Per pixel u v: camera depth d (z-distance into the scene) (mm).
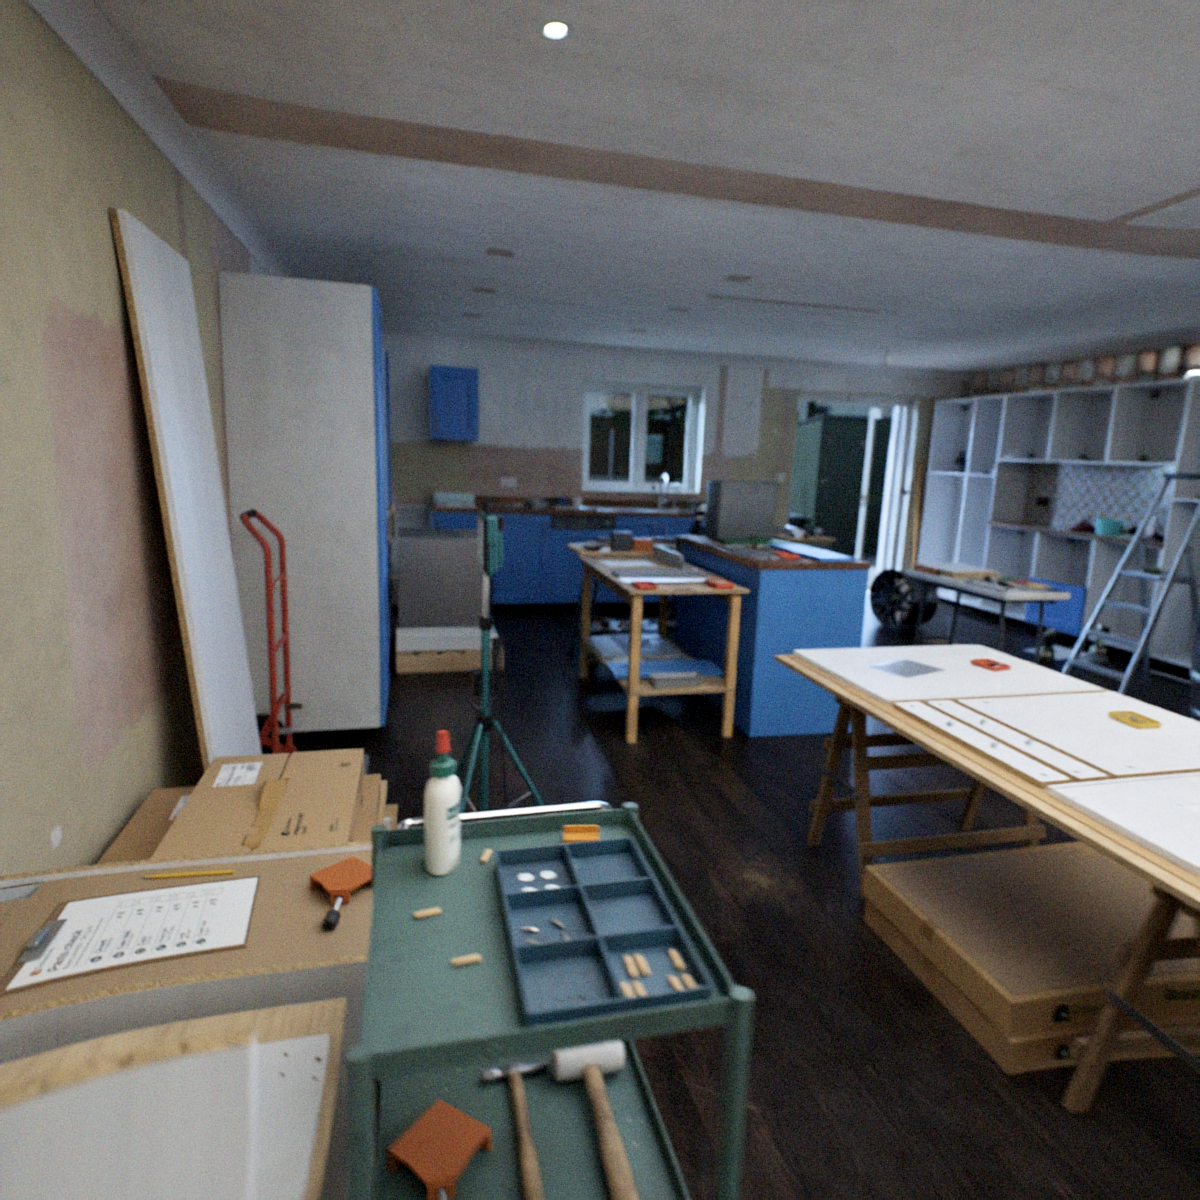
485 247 3871
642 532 6998
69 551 1808
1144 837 1509
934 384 8178
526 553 6756
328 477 3454
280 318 3296
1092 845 1540
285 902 1409
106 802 2010
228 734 2580
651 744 3825
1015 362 7291
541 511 6700
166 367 2302
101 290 2018
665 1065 1831
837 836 2980
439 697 4424
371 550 3556
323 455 3433
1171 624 5810
